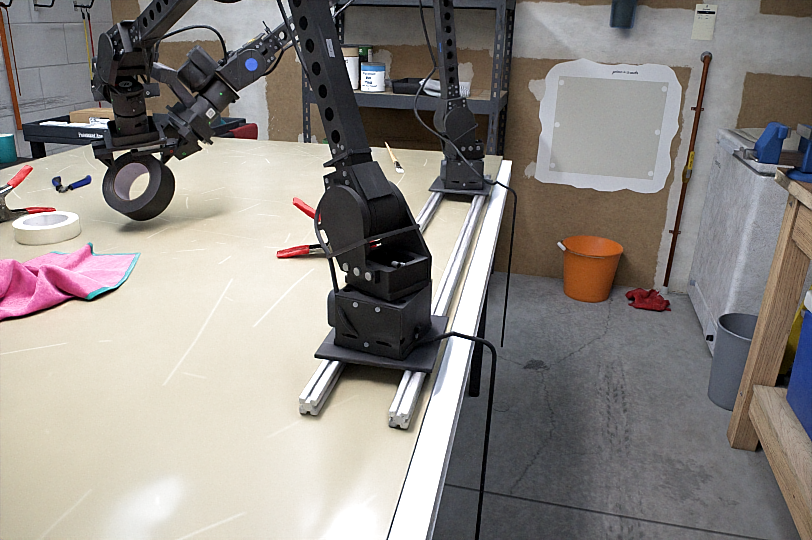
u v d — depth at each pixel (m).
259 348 0.786
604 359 2.516
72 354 0.756
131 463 0.575
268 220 1.278
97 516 0.511
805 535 1.421
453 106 1.376
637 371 2.434
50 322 0.832
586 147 3.032
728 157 2.591
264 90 3.332
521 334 2.701
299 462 0.586
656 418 2.141
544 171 3.124
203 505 0.529
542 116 3.032
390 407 0.642
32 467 0.563
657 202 3.043
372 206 0.703
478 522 0.864
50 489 0.538
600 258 2.913
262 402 0.676
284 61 3.249
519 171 3.155
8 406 0.650
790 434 1.656
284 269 1.034
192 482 0.555
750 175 2.265
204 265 1.040
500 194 1.534
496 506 1.731
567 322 2.822
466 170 1.432
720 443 2.014
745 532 1.649
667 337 2.709
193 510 0.523
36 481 0.546
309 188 1.524
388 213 0.720
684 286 3.155
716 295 2.542
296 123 3.354
